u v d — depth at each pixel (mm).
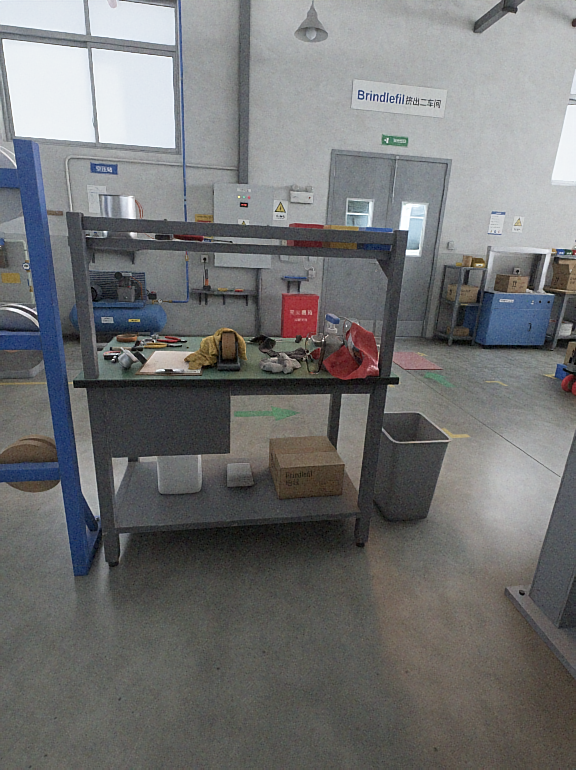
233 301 5634
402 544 1917
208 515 1746
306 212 5429
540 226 6005
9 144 4691
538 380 4464
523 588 1660
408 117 5270
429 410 3503
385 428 2251
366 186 5448
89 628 1440
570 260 6010
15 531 1883
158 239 1452
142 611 1515
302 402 3545
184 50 4680
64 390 1424
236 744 1131
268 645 1411
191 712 1202
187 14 4584
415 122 5302
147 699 1230
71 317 4950
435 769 1097
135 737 1136
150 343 1889
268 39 4775
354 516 1819
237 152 5083
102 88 4774
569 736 1187
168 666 1326
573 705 1269
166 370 1504
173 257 5339
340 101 5091
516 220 5916
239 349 1648
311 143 5184
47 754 1090
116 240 1342
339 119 5151
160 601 1560
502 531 2039
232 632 1451
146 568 1710
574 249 6075
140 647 1383
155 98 4886
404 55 5047
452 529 2036
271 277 5616
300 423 3136
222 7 4614
